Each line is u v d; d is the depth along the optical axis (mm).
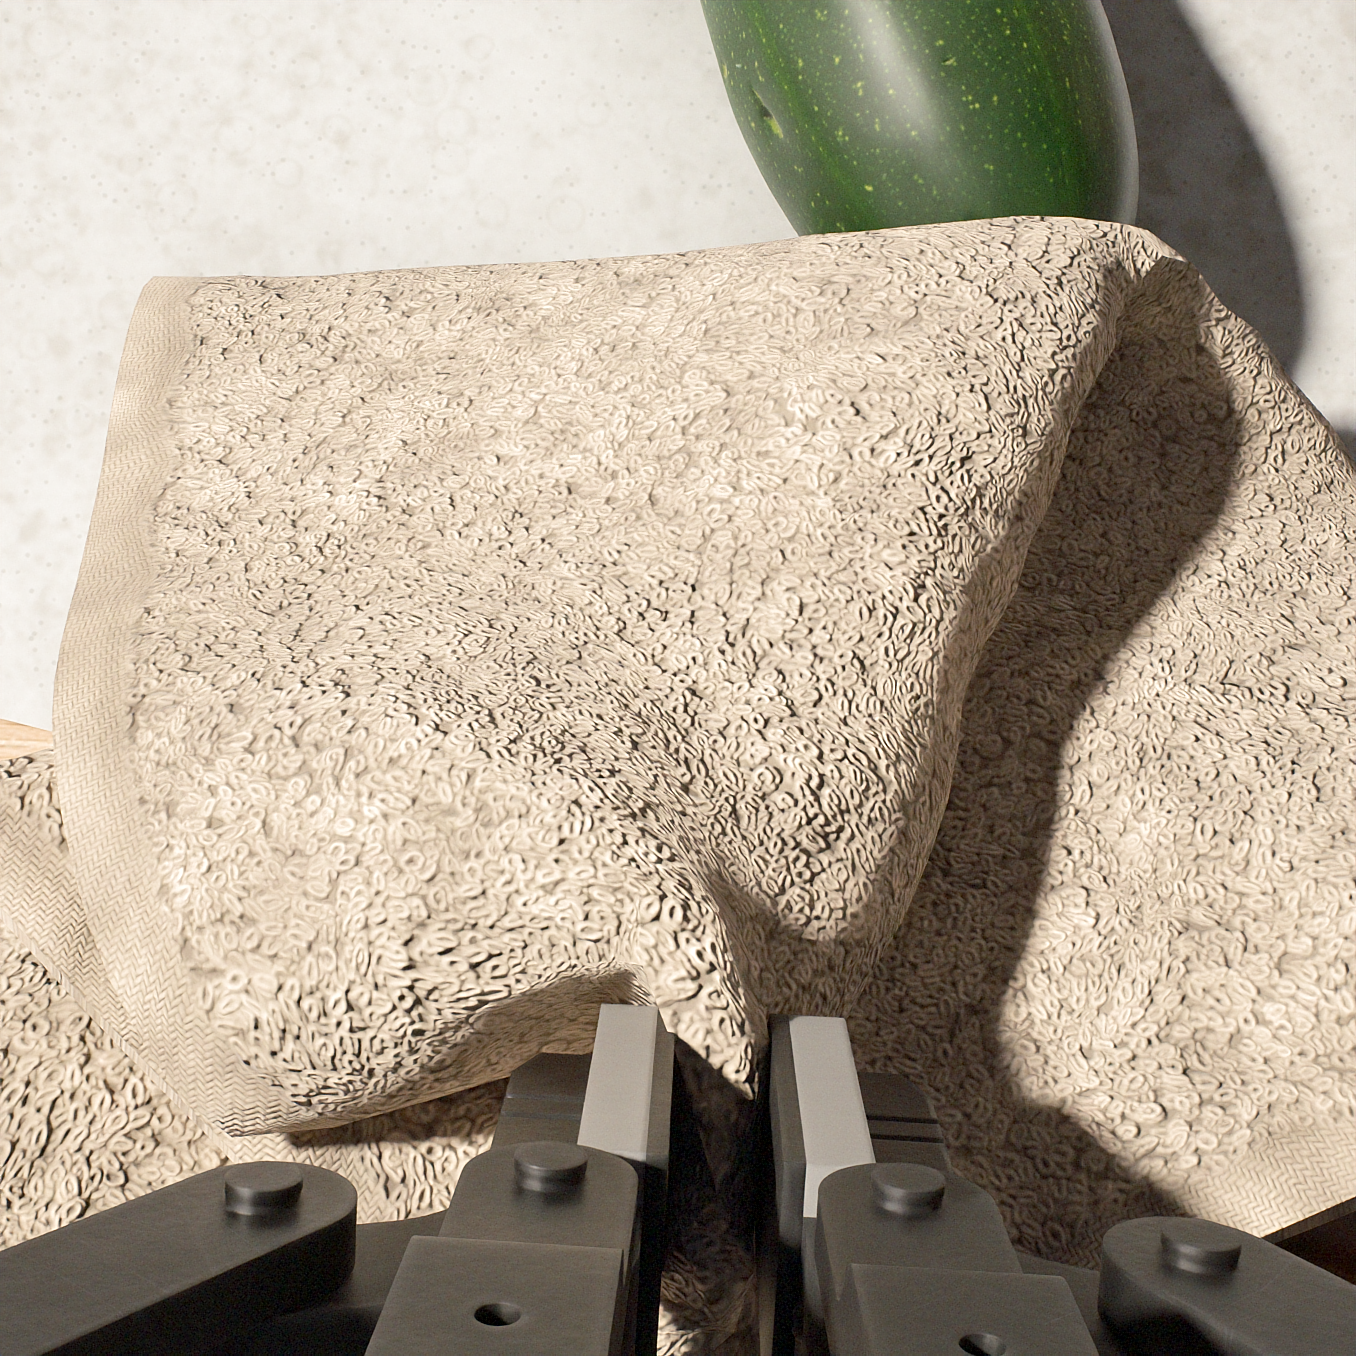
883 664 202
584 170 299
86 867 190
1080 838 217
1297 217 303
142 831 189
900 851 194
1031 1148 200
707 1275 170
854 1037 205
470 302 256
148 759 194
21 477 288
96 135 296
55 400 290
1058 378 224
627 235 298
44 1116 191
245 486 234
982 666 230
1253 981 206
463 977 175
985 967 209
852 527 209
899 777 196
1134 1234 132
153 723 197
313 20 301
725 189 300
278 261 295
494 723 186
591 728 188
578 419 231
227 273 294
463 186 298
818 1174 143
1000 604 219
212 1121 184
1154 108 305
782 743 194
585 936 172
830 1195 135
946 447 215
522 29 302
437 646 201
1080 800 220
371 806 180
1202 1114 199
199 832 187
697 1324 173
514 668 197
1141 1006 206
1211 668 234
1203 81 306
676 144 300
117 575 222
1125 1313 126
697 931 170
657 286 245
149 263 294
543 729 186
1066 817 219
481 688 193
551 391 236
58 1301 114
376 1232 137
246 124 298
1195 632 238
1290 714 228
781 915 182
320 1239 125
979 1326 107
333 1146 191
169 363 256
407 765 182
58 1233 123
